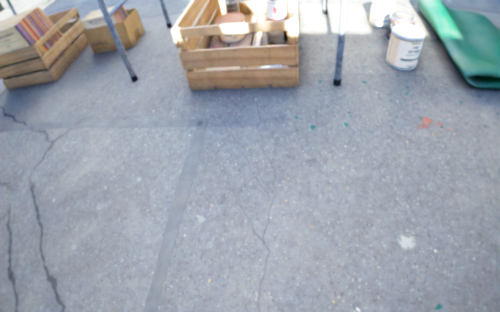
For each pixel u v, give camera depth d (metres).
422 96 0.808
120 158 0.785
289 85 0.891
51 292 0.548
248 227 0.611
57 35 1.149
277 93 0.882
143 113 0.900
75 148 0.838
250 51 0.811
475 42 0.950
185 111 0.879
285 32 1.039
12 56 1.031
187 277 0.554
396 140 0.714
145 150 0.793
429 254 0.522
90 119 0.921
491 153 0.650
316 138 0.749
